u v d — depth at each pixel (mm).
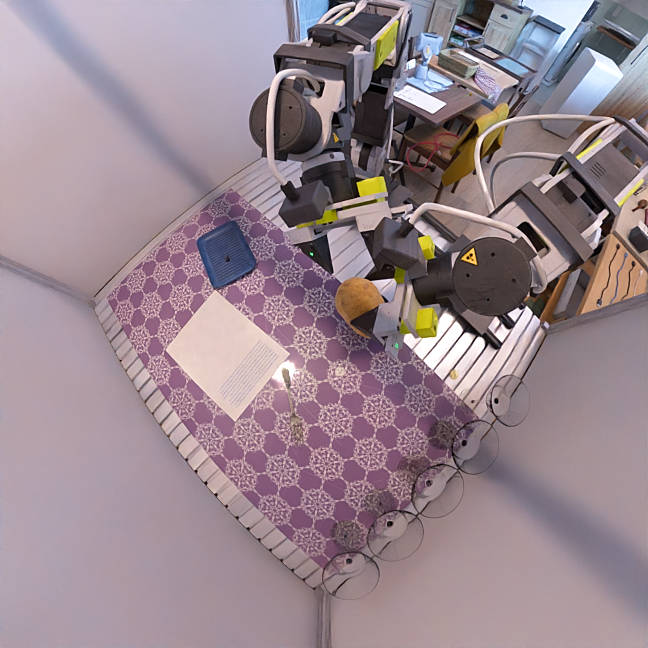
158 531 304
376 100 379
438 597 274
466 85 1261
